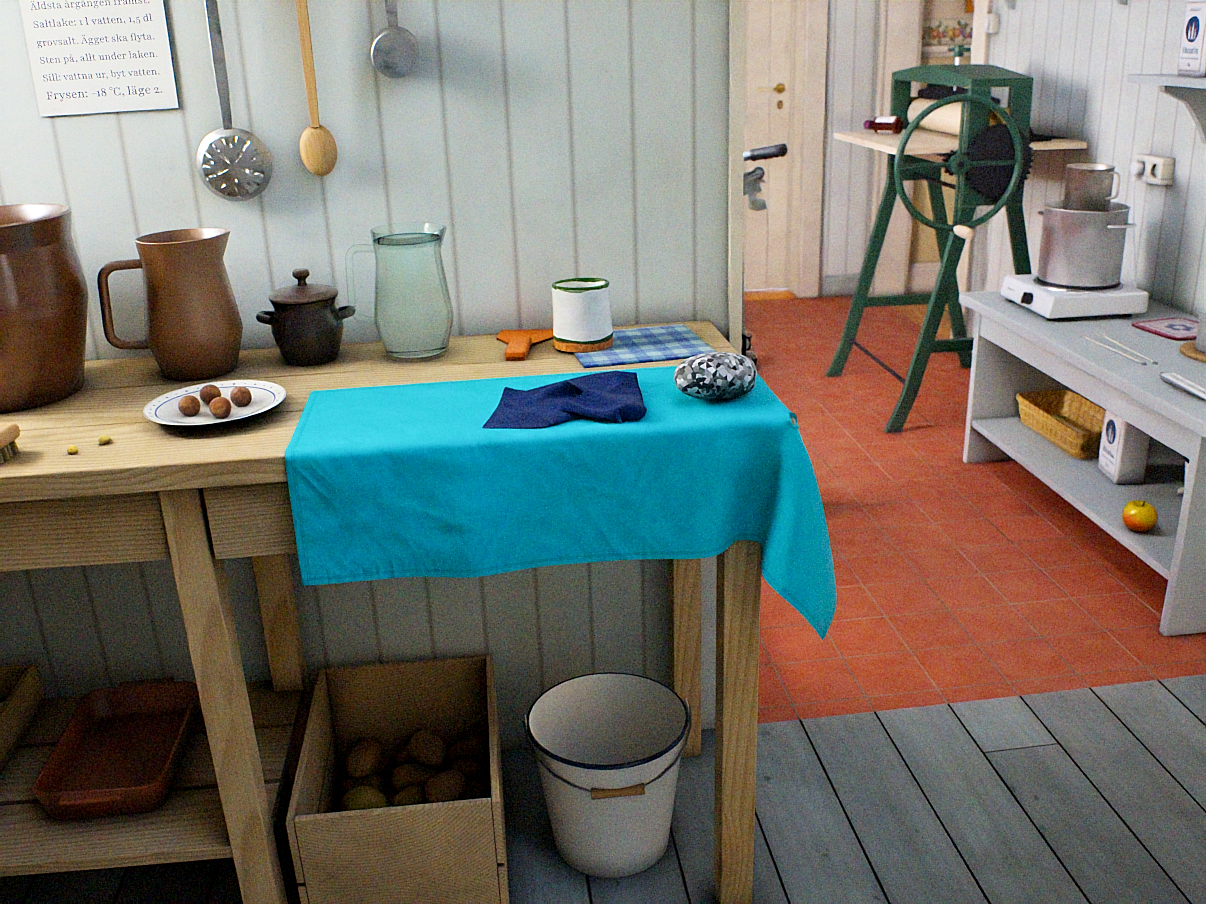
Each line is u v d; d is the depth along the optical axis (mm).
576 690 1827
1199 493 2200
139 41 1532
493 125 1638
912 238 5303
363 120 1613
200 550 1324
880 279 5296
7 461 1276
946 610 2464
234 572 1848
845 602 2516
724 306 1783
